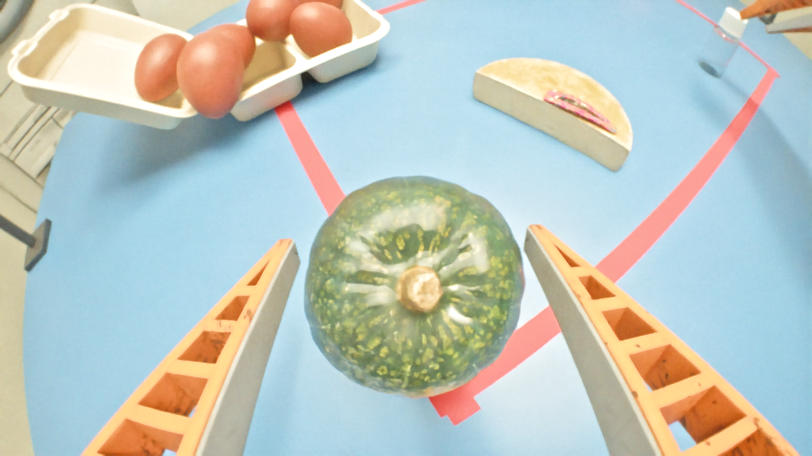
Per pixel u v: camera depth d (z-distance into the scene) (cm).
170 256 22.5
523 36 31.2
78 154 34.2
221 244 22.4
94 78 20.2
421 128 25.4
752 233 17.4
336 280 8.1
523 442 14.4
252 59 30.7
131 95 23.0
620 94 25.6
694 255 17.7
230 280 20.9
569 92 22.2
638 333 5.8
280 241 9.4
